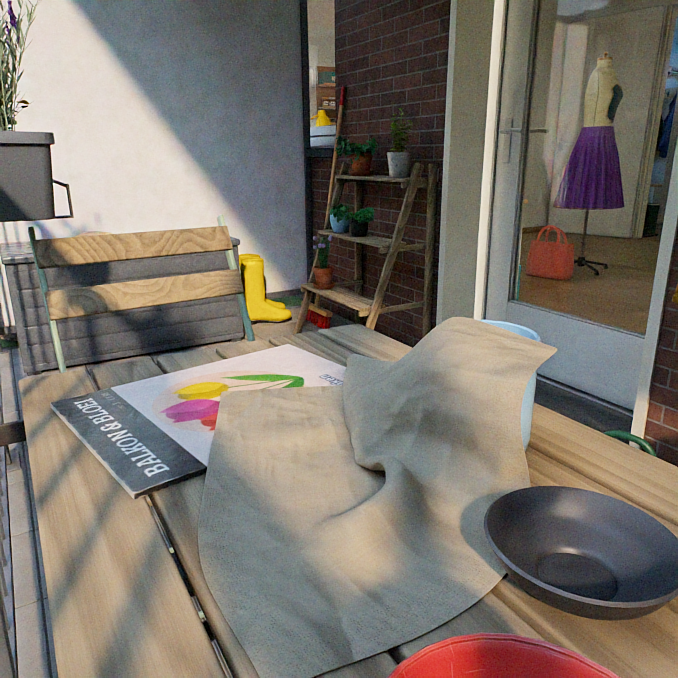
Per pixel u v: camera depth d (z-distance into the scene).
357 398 0.497
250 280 3.419
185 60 3.200
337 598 0.324
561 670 0.197
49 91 2.934
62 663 0.287
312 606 0.318
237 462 0.460
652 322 1.873
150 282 1.195
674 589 0.288
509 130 2.506
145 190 3.266
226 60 3.304
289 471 0.452
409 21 2.680
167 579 0.341
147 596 0.329
